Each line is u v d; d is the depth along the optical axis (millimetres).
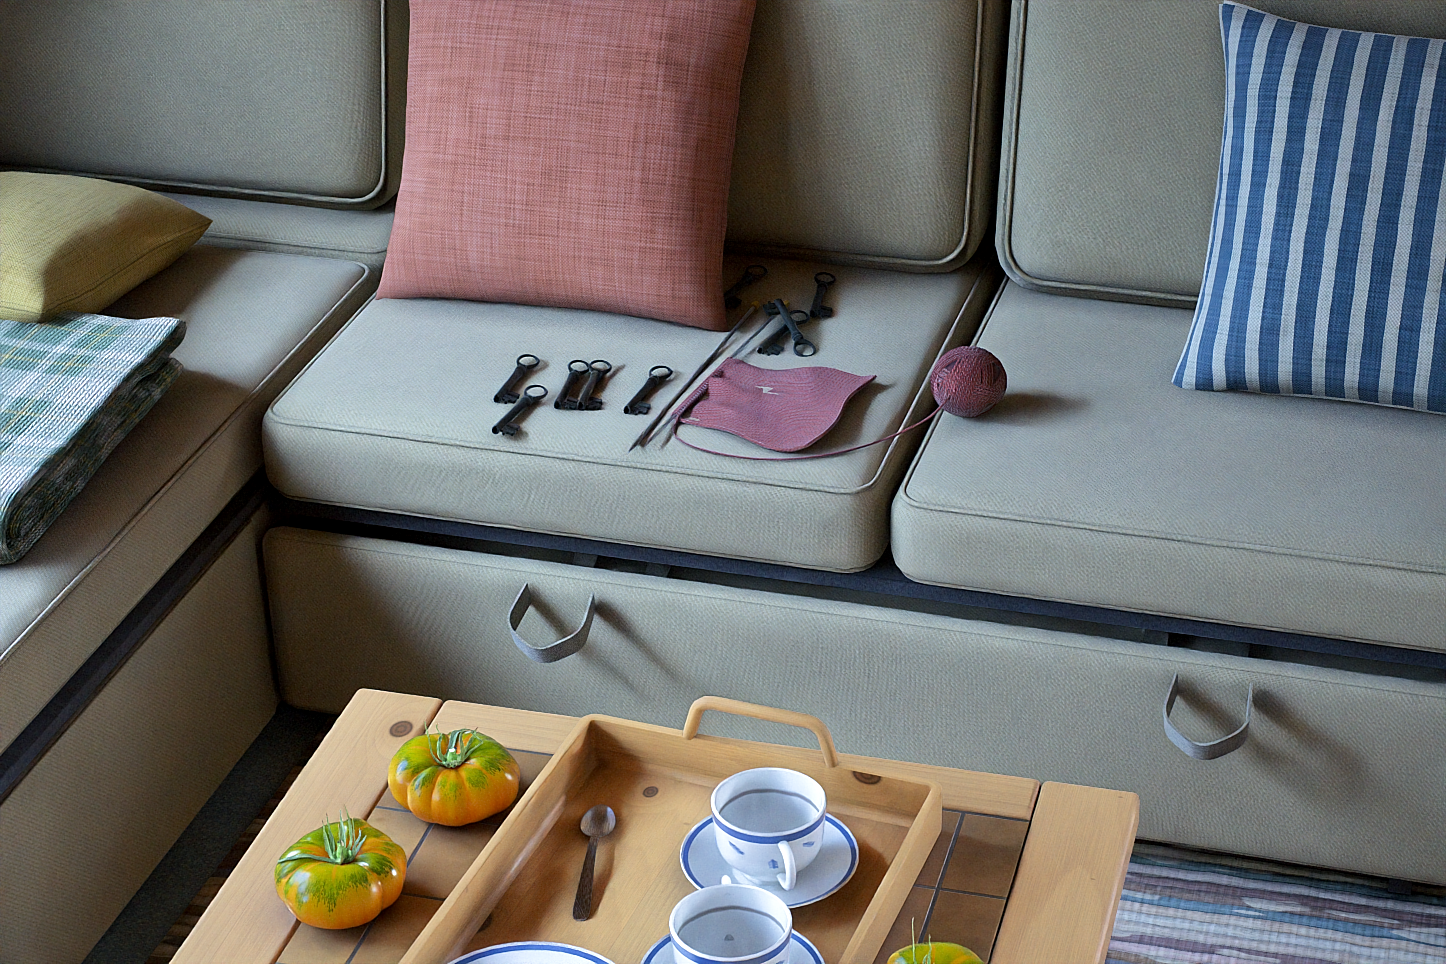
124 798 2760
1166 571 2679
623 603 2869
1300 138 2812
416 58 3089
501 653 2942
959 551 2736
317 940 2097
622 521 2836
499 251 3050
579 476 2827
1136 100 2988
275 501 2991
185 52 3298
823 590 2936
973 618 2880
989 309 3110
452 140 3051
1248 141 2846
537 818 2186
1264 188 2831
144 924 2855
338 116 3278
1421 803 2704
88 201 3111
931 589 2802
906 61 3053
